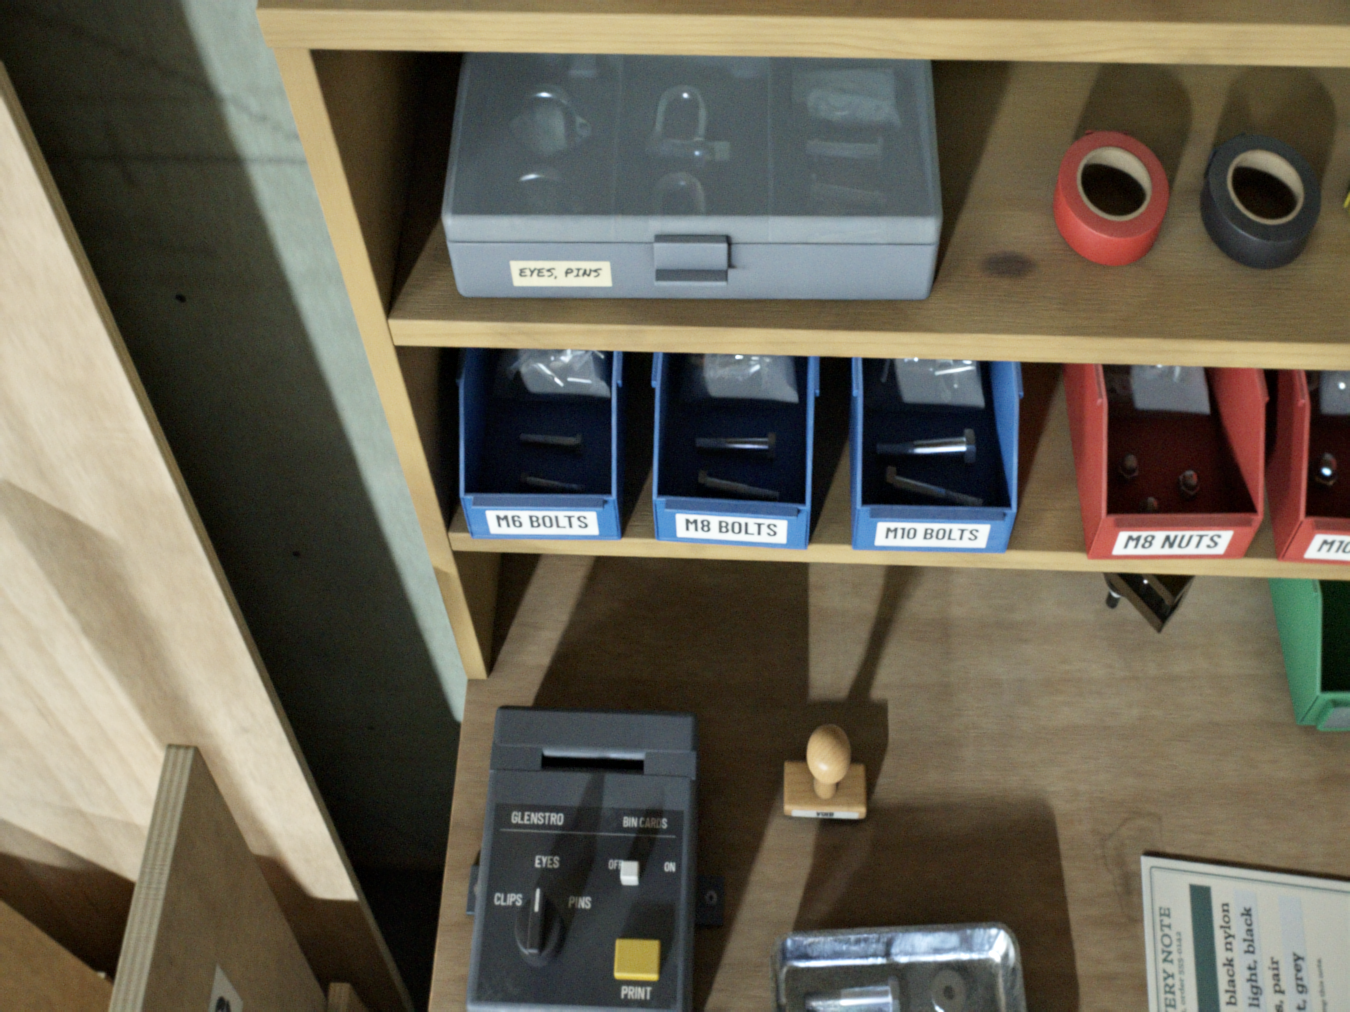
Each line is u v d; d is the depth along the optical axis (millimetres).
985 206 753
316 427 1114
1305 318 715
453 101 796
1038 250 739
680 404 915
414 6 574
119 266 981
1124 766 988
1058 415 909
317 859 1290
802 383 920
